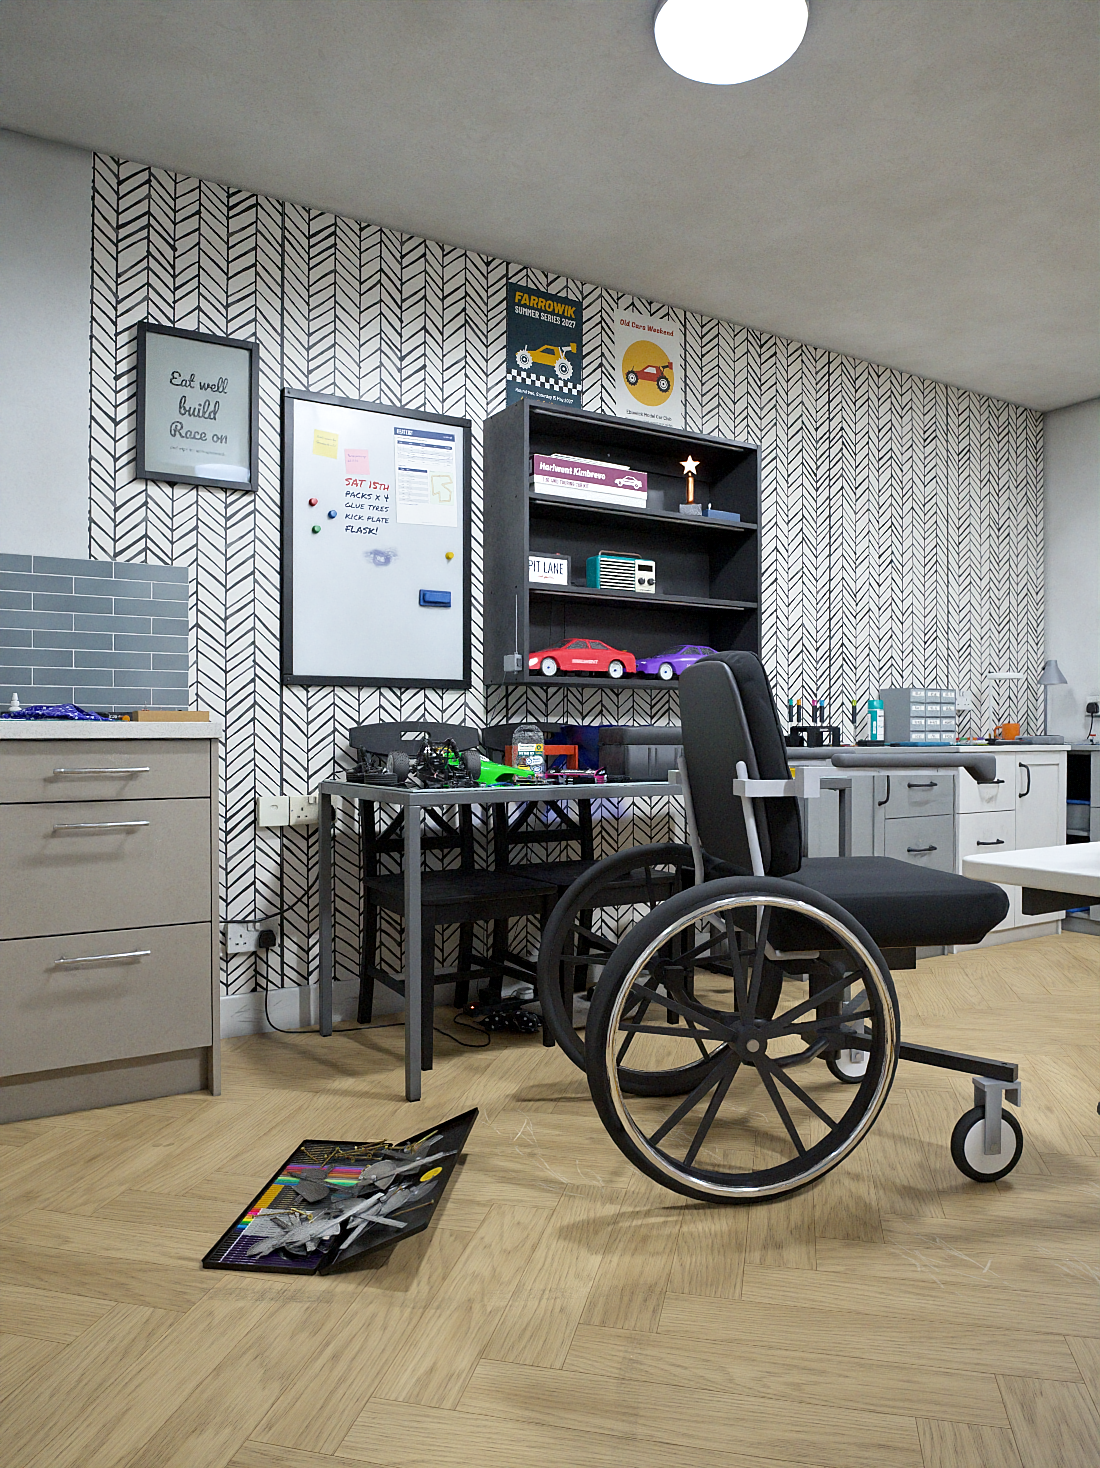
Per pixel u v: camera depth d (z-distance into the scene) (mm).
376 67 2385
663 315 3751
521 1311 1534
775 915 1983
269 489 2989
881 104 2523
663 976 2431
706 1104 2402
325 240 3071
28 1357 1403
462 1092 2485
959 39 2273
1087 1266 1648
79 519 2718
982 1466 1192
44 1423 1266
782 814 1952
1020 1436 1243
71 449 2706
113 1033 2326
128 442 2782
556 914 2404
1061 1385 1342
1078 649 4853
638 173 2856
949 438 4618
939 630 4584
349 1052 2794
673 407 3775
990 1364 1391
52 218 2674
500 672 3262
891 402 4410
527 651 3142
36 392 2660
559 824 3525
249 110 2550
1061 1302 1543
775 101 2516
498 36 2278
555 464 3203
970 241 3239
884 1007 1890
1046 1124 2259
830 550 4214
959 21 2213
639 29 2254
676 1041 2897
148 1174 2007
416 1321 1506
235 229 2929
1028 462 4937
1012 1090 1978
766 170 2836
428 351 3254
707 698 2146
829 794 3627
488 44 2305
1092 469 4785
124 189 2768
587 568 3442
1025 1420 1273
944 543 4601
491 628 3312
